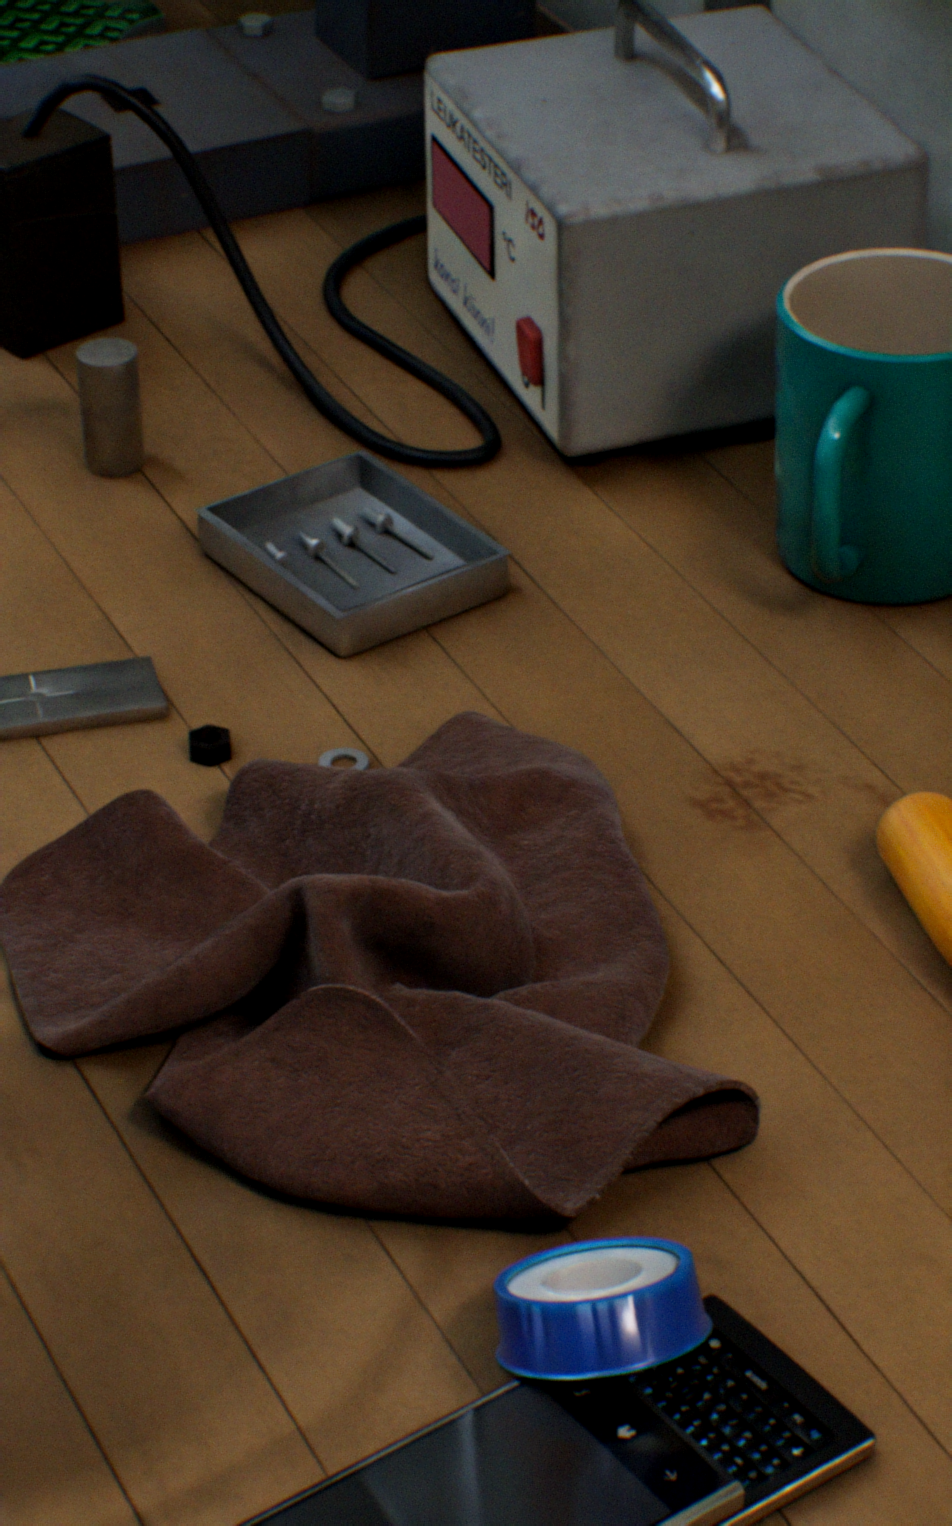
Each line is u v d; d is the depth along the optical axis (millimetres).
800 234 1230
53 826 1081
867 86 1397
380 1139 922
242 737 1121
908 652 1157
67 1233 926
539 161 1229
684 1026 995
